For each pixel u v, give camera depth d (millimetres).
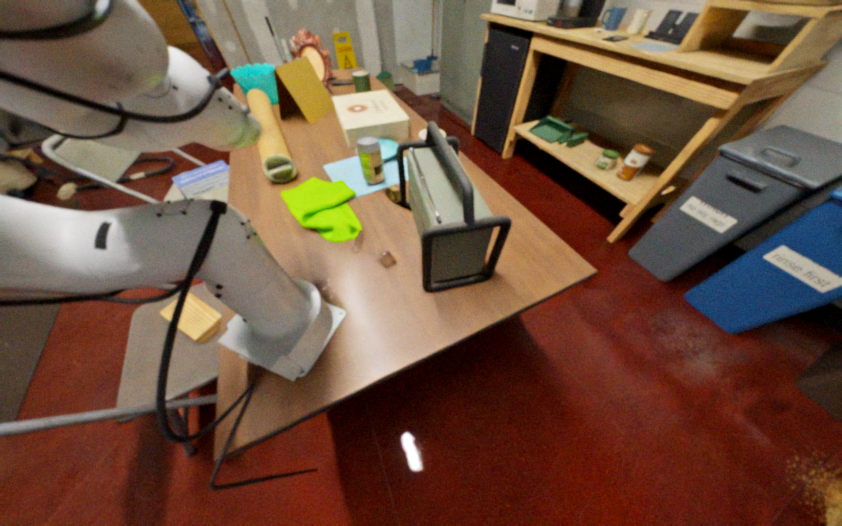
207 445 932
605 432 949
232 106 289
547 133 1924
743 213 1006
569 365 1106
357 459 904
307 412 364
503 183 2001
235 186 729
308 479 870
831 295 876
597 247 1554
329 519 807
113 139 227
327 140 910
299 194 673
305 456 910
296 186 727
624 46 1161
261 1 2540
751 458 894
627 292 1344
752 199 970
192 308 760
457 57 2491
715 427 955
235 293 274
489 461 897
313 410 365
